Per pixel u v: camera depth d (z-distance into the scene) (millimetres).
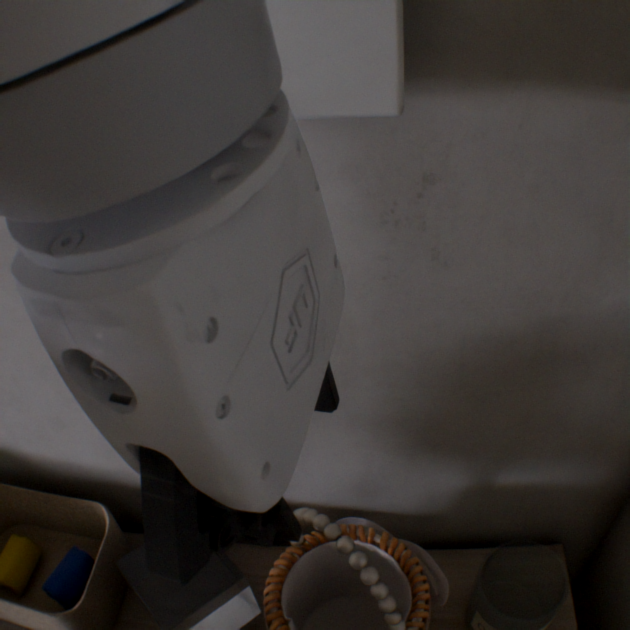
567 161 324
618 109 298
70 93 78
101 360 112
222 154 115
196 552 158
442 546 623
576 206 343
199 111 91
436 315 410
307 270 168
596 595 592
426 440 500
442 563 591
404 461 522
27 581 566
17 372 498
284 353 157
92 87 78
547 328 408
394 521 593
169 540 148
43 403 523
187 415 121
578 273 375
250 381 136
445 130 322
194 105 90
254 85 100
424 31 286
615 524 566
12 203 95
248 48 95
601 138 312
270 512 196
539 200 344
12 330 463
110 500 628
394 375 452
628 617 494
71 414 529
